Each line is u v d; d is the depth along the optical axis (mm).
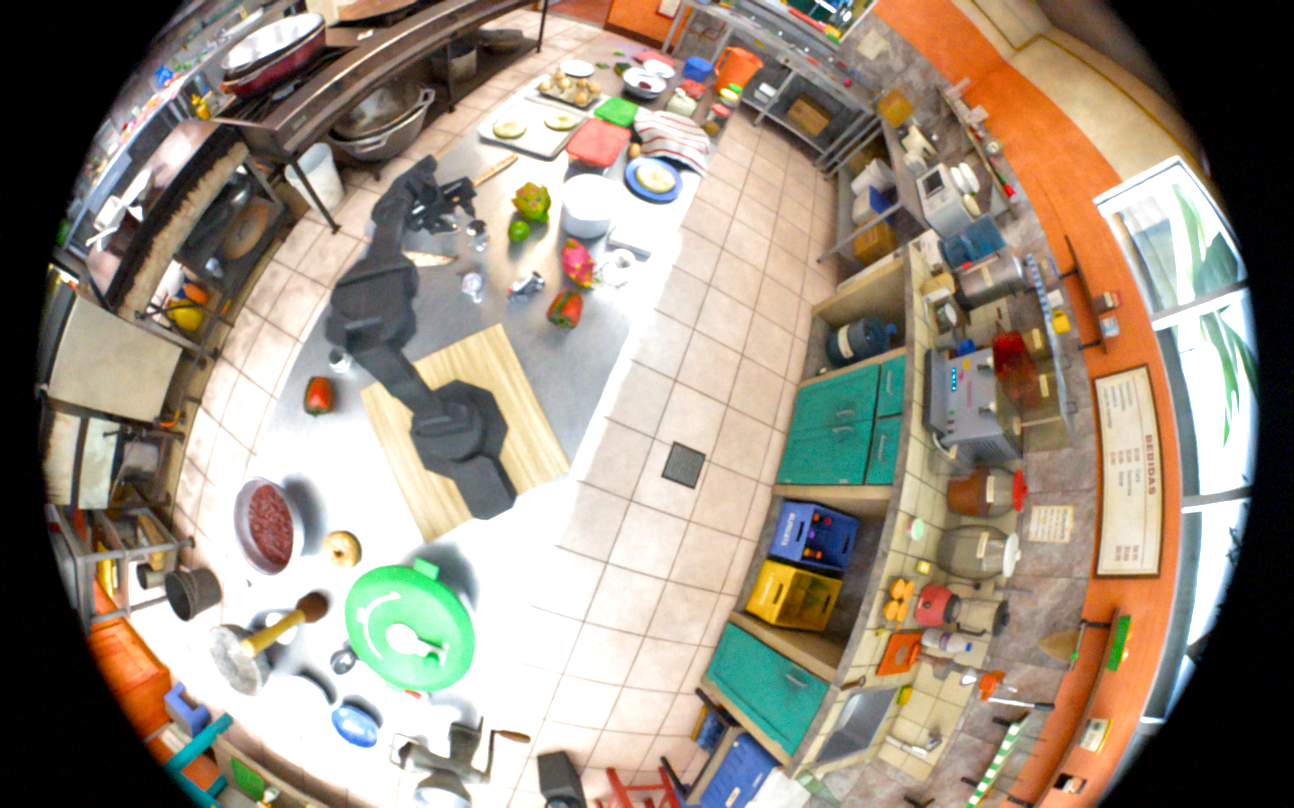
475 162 808
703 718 1483
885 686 907
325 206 1339
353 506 580
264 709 691
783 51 1797
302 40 494
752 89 2485
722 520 1793
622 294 863
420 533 610
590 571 1545
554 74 915
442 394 671
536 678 1344
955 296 1302
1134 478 426
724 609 1700
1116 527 449
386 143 1283
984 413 995
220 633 294
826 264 2457
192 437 903
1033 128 966
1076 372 801
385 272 309
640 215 929
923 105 1988
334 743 826
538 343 777
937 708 779
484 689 579
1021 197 1160
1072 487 709
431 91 1306
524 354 763
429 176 463
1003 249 1011
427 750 400
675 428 1809
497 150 835
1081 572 535
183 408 890
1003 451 984
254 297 1176
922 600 990
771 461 1950
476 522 665
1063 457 791
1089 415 704
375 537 584
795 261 2340
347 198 1447
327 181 1215
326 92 751
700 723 1471
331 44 721
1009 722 462
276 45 499
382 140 1197
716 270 2088
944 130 1889
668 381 1846
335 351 596
